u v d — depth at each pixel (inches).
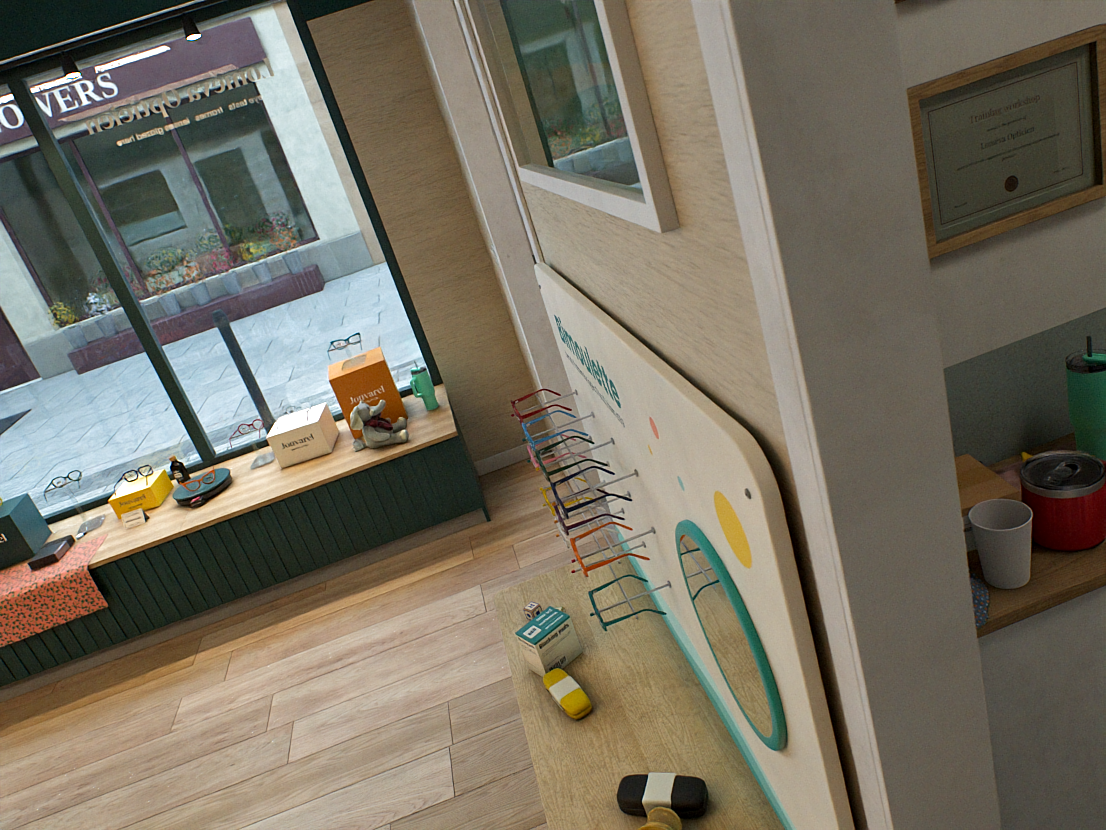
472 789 89.65
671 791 57.29
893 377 27.34
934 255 55.66
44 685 138.23
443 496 140.28
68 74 128.45
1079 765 55.12
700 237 33.04
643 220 37.00
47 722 127.54
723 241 30.68
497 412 159.52
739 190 26.33
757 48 22.99
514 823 83.83
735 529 38.44
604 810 59.73
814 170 24.48
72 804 107.53
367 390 145.23
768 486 32.77
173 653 135.33
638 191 38.84
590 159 45.91
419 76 137.51
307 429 142.63
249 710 114.83
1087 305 60.40
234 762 105.60
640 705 68.16
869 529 29.16
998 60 52.12
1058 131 55.27
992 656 50.19
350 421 136.39
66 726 124.91
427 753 96.73
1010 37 52.61
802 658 35.83
